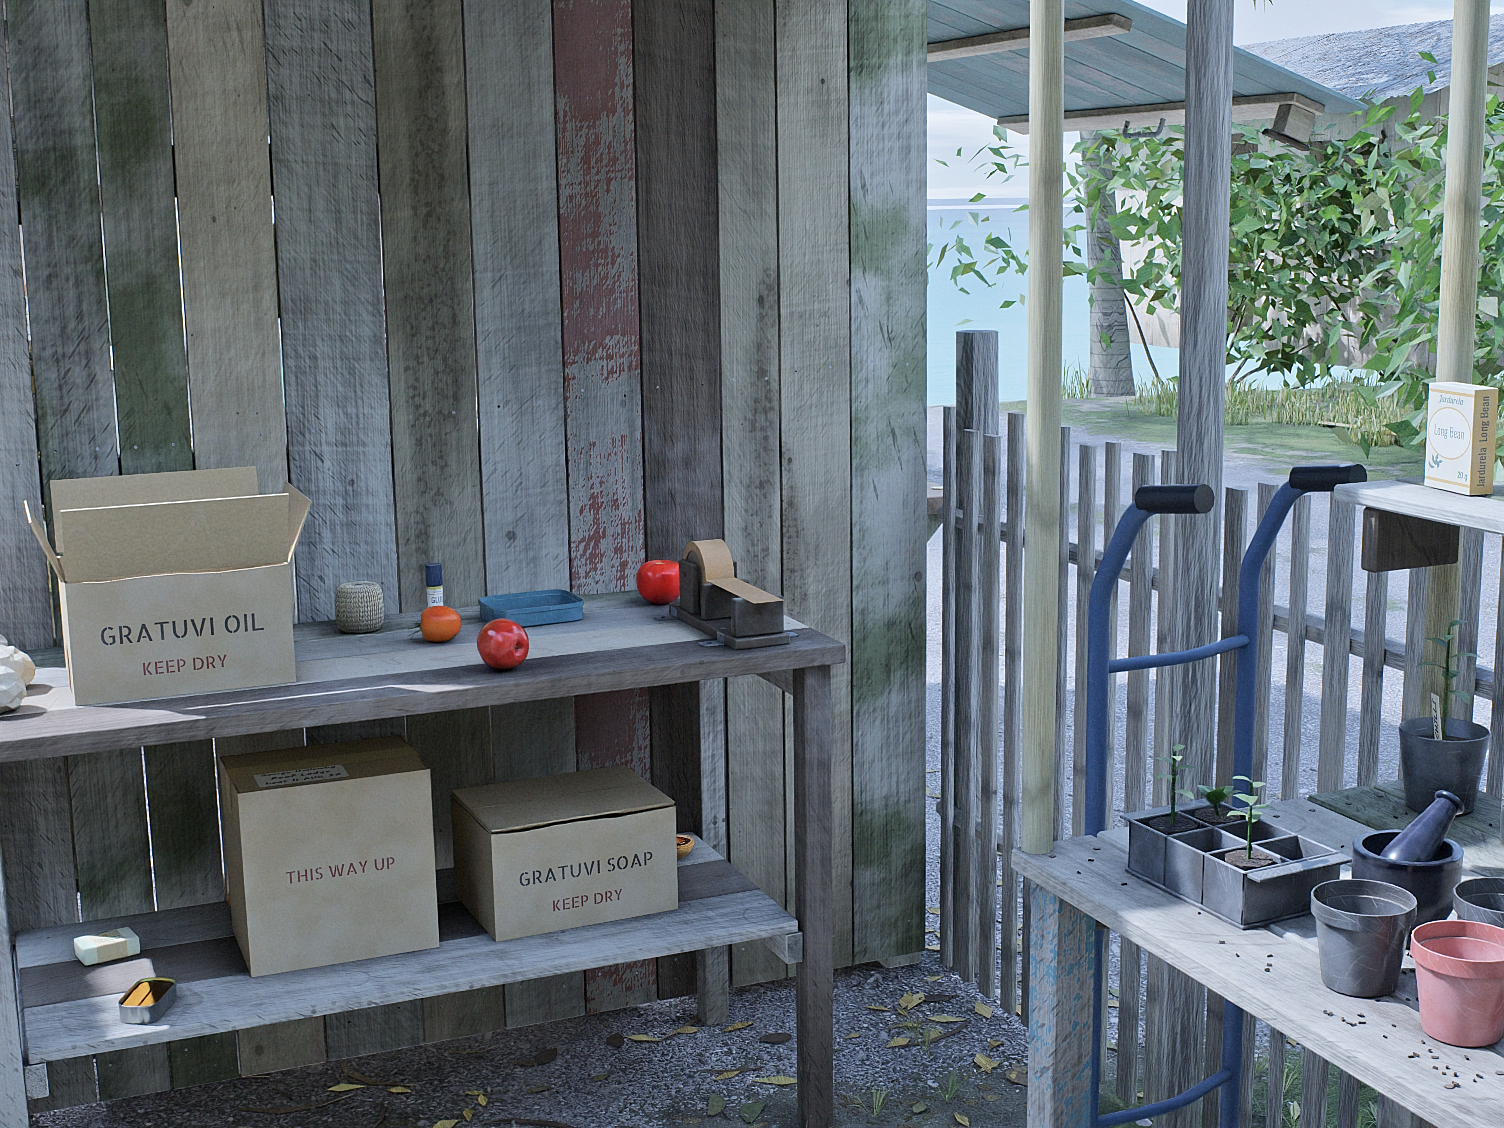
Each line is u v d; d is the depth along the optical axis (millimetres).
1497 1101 1429
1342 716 2573
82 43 2891
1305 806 2136
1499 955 1556
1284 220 14460
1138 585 2994
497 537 3290
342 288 3113
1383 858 1711
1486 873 1918
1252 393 13550
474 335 3226
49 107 2888
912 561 3624
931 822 4668
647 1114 3189
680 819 3522
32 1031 2663
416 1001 3377
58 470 2985
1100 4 3687
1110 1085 3263
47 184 2906
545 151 3208
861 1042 3452
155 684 2696
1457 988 1506
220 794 3175
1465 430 2011
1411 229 10476
